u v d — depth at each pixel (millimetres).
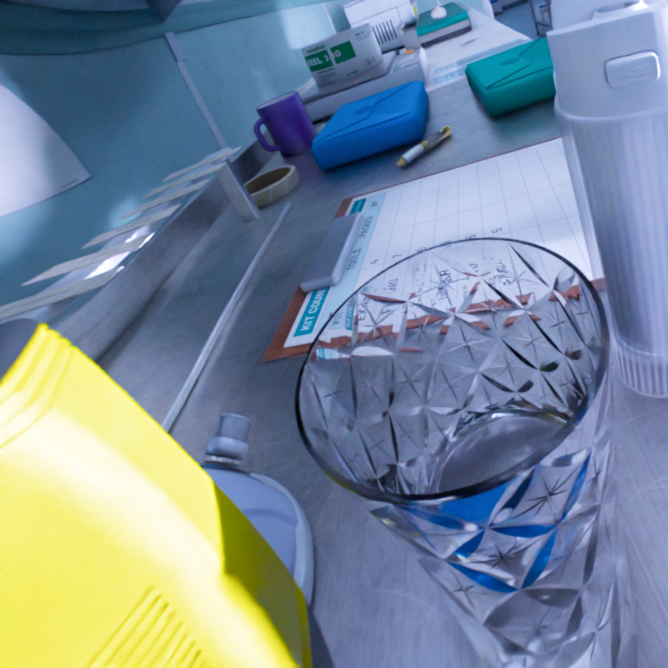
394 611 142
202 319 339
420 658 134
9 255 388
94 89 516
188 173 429
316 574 157
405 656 136
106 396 74
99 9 564
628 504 142
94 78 521
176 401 259
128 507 68
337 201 488
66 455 62
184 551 74
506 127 514
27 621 65
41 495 62
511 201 349
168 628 75
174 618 75
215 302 358
